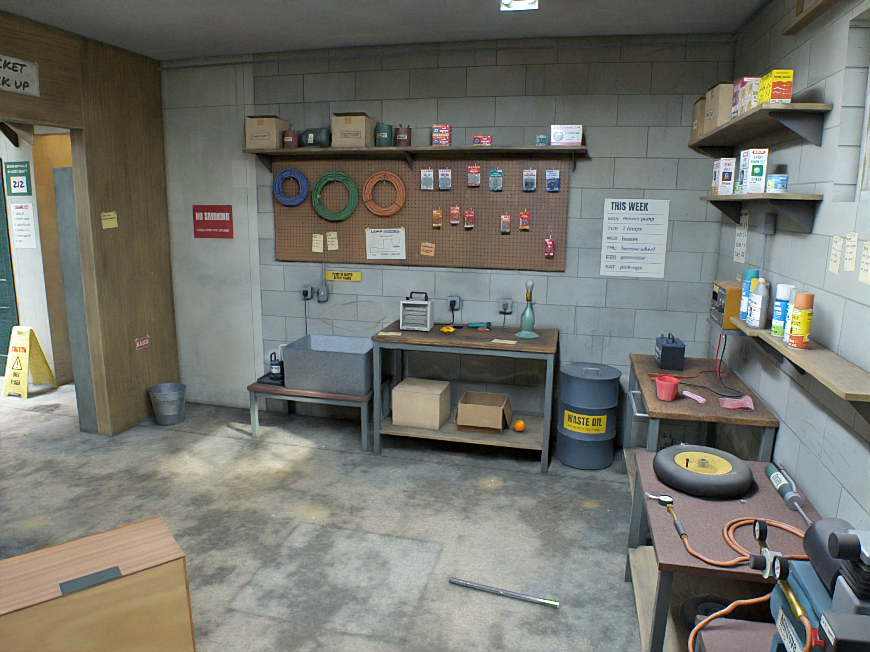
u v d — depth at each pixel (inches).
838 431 77.58
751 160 101.24
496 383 172.75
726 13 126.63
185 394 182.61
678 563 70.14
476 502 135.61
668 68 146.21
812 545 55.55
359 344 177.36
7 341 220.97
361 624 94.98
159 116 180.28
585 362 165.47
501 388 172.68
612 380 148.60
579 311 163.19
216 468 150.49
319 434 174.23
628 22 136.53
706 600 86.41
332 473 149.21
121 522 123.43
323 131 162.46
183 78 177.71
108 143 160.74
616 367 163.69
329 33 150.48
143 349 180.39
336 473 149.26
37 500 131.01
